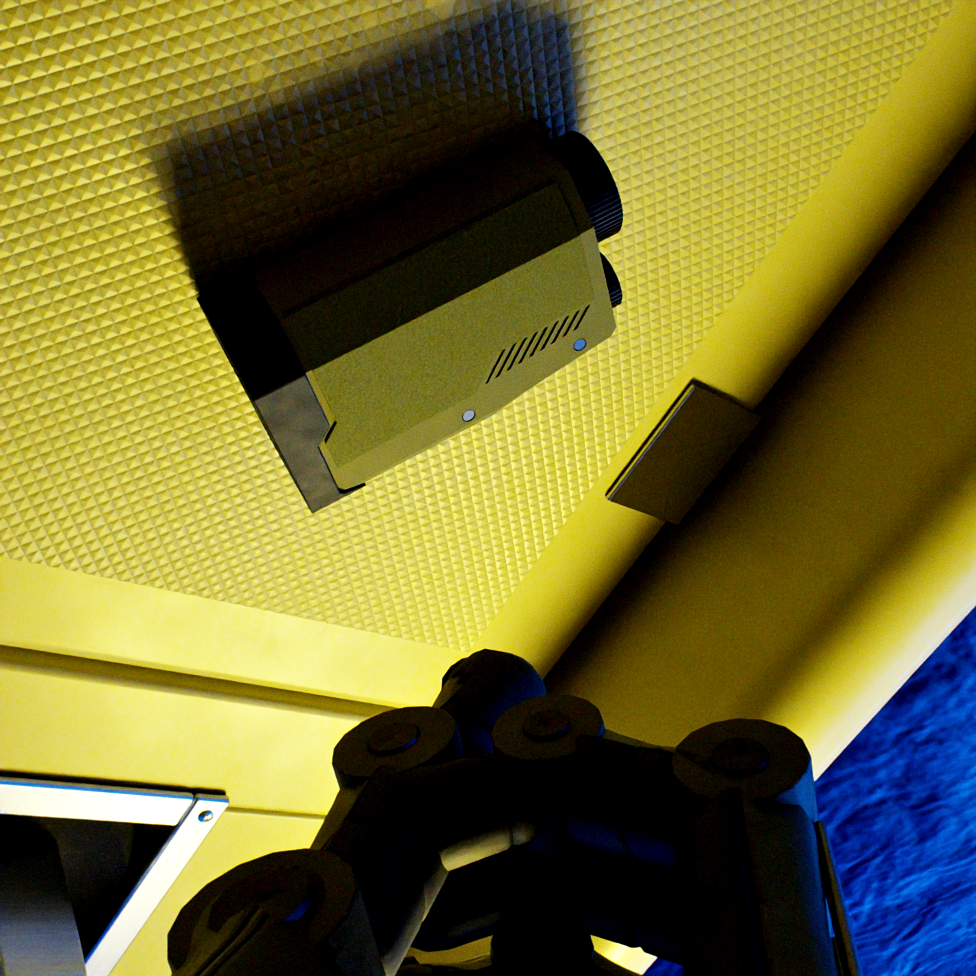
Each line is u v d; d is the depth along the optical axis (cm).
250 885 15.1
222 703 50.8
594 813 16.6
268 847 57.6
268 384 36.8
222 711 51.1
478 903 17.9
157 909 56.9
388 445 40.1
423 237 37.5
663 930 17.4
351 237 38.4
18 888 50.7
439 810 16.8
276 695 52.6
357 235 38.4
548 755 16.9
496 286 38.2
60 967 48.8
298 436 38.2
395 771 17.3
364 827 16.2
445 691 19.7
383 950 15.4
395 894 15.8
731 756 16.0
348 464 39.9
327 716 54.0
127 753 50.2
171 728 50.4
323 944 14.1
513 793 17.0
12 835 52.6
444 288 37.6
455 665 20.6
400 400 39.2
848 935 14.2
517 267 38.1
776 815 15.2
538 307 39.3
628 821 16.3
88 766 49.8
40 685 46.3
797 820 15.3
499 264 37.9
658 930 17.5
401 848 16.3
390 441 40.1
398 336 37.7
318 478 39.5
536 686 19.8
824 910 14.4
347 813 16.8
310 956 13.7
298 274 37.8
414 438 40.4
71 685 46.9
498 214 37.7
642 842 16.3
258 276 38.2
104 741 49.3
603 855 17.9
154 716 49.6
